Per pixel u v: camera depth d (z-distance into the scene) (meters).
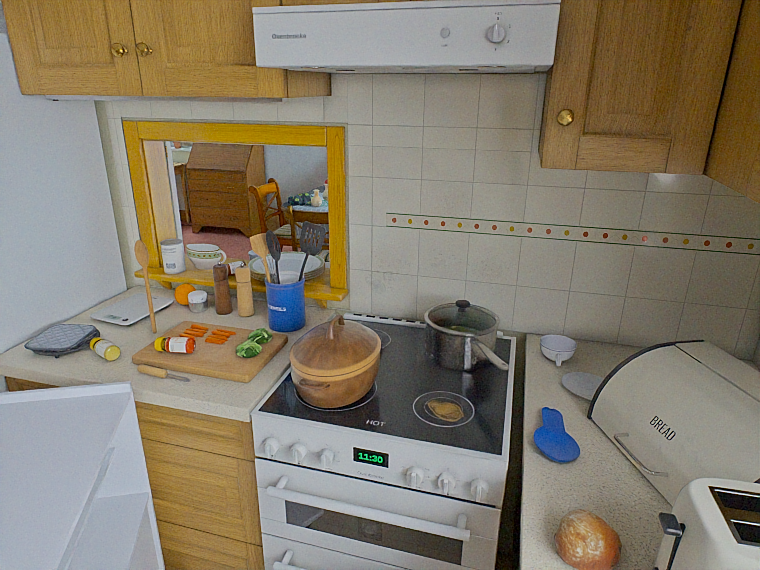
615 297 1.506
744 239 1.364
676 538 0.721
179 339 1.428
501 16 0.941
